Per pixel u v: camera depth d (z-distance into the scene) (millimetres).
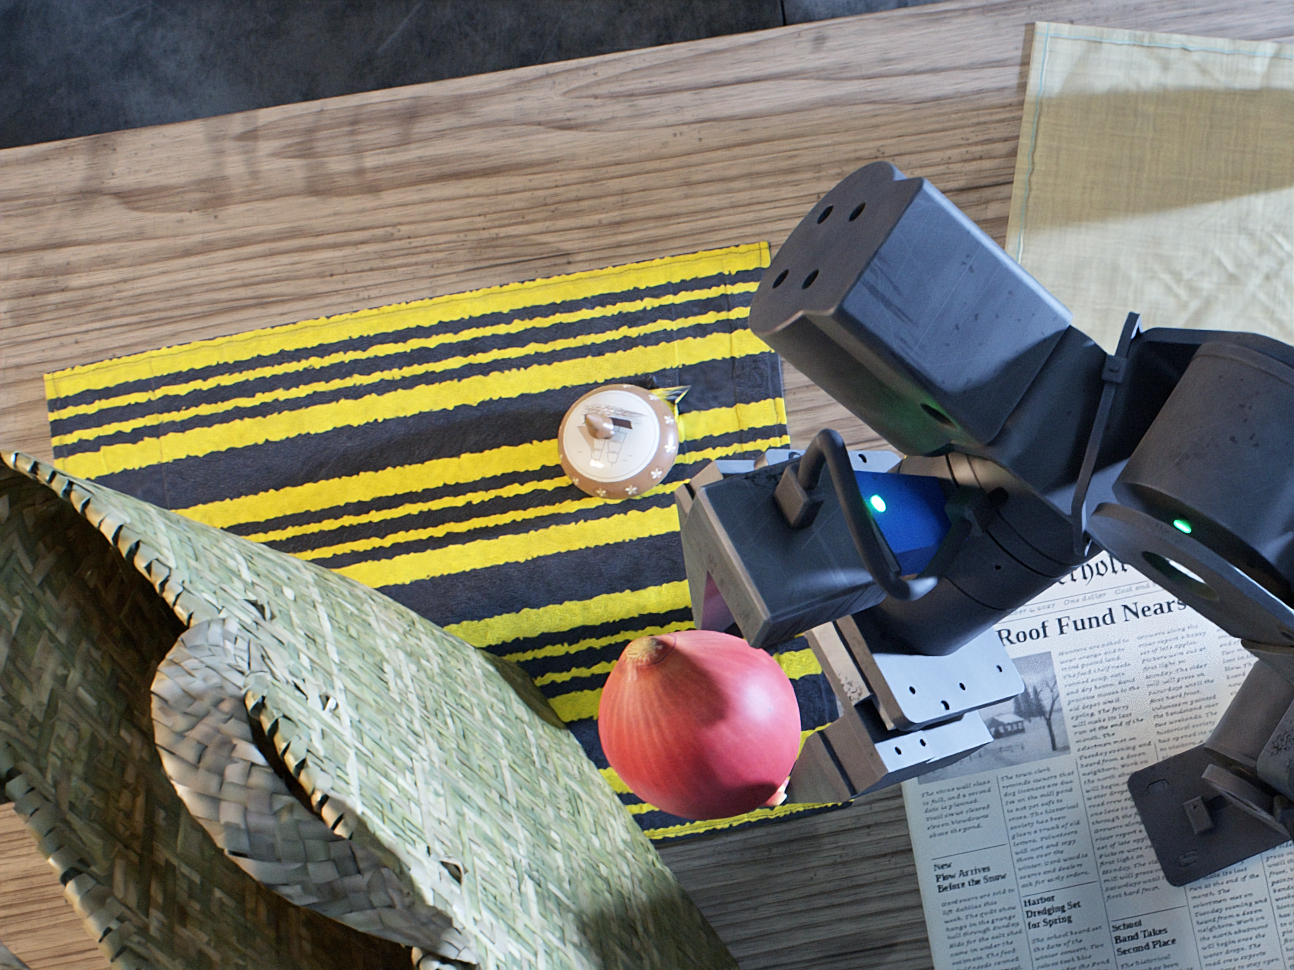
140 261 908
